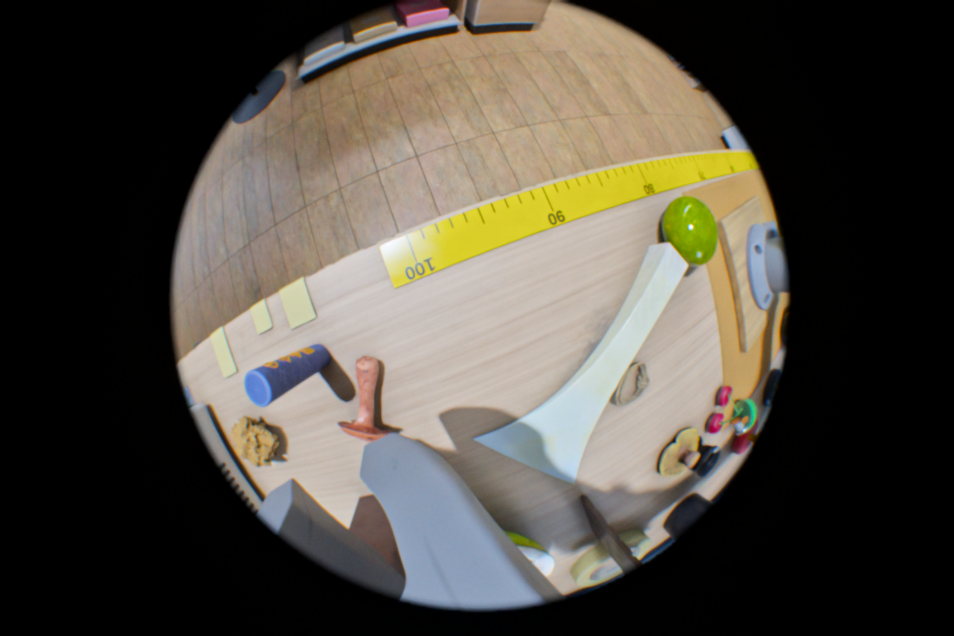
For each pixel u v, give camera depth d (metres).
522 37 1.098
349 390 0.184
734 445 0.234
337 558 0.052
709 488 0.242
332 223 1.024
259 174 0.962
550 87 1.120
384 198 1.048
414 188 1.061
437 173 1.070
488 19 0.928
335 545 0.058
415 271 0.187
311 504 0.071
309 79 0.946
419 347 0.189
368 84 1.014
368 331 0.185
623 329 0.189
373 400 0.174
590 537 0.214
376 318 0.185
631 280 0.207
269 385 0.099
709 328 0.222
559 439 0.199
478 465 0.196
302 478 0.178
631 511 0.219
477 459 0.196
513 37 1.092
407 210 1.060
